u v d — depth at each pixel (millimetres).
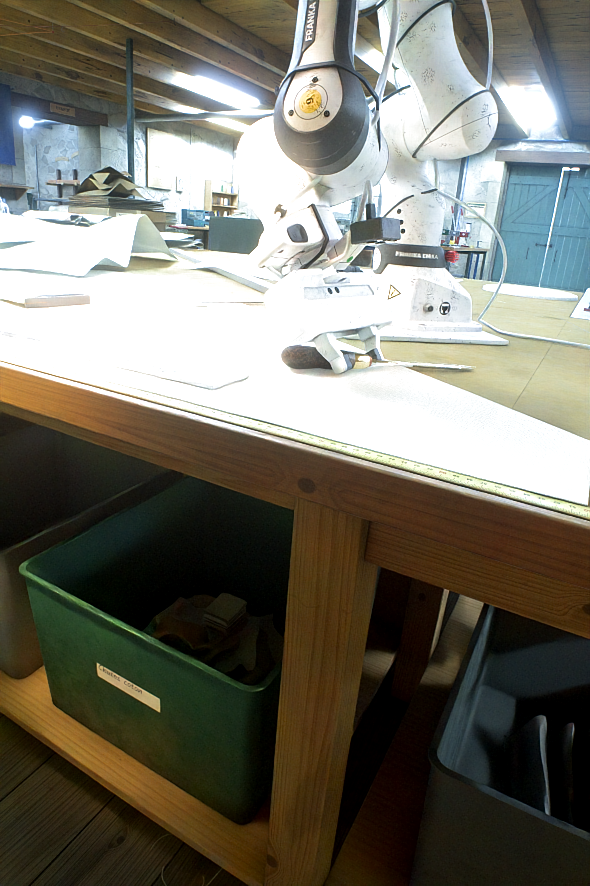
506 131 8820
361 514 421
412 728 995
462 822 605
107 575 1057
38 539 972
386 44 826
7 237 1953
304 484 439
